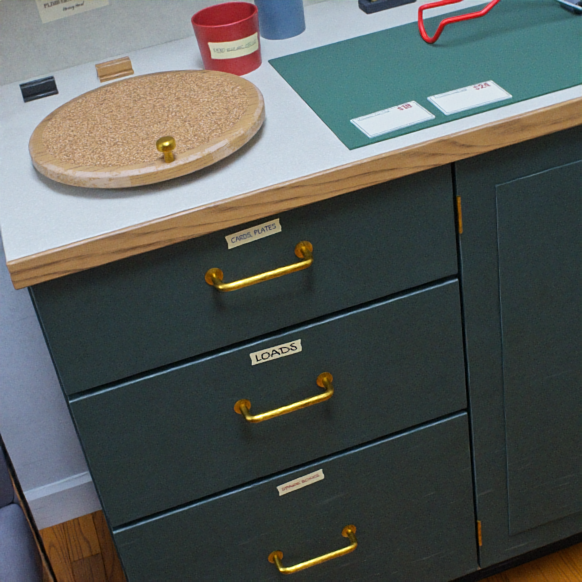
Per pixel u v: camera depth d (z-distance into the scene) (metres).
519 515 1.588
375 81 1.350
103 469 1.306
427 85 1.317
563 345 1.440
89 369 1.227
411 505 1.508
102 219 1.159
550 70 1.300
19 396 1.855
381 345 1.345
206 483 1.369
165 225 1.144
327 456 1.421
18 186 1.259
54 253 1.119
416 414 1.423
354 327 1.317
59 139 1.268
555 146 1.275
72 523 2.003
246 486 1.397
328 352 1.324
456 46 1.406
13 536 1.394
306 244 1.231
